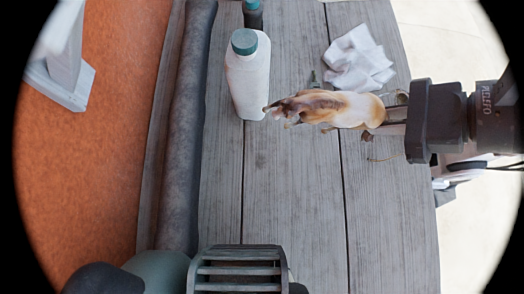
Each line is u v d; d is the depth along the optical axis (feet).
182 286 0.970
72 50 0.640
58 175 0.872
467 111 0.757
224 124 1.715
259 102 1.423
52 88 0.762
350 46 1.896
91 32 1.035
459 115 0.760
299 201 1.578
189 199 1.321
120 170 1.355
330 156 1.667
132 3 1.387
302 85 1.816
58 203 0.864
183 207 1.287
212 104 1.756
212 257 0.916
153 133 1.684
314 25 1.981
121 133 1.365
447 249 4.093
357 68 1.690
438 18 5.669
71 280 0.509
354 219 1.553
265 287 0.809
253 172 1.624
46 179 0.803
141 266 0.909
